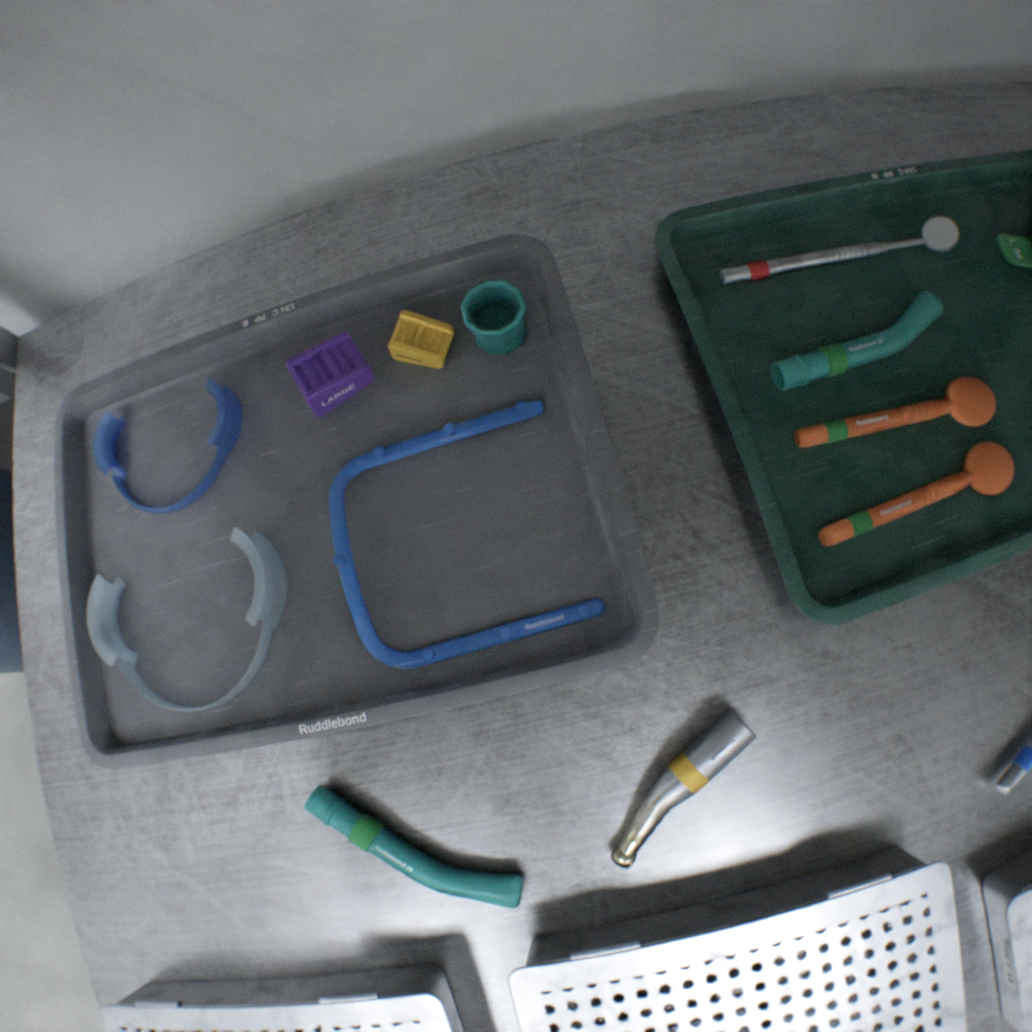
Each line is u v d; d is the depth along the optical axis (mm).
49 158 318
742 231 356
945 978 235
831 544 309
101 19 247
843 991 241
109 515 361
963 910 272
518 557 332
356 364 347
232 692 332
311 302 354
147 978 304
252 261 391
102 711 330
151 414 372
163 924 311
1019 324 329
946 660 302
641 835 290
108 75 282
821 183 340
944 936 240
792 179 366
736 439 315
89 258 417
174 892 315
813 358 321
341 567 316
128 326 393
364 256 382
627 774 308
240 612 340
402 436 351
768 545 324
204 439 364
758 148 373
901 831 287
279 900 310
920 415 316
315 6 289
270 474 354
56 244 390
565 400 346
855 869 274
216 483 357
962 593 308
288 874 312
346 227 388
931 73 417
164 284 397
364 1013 260
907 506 306
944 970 236
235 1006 266
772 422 333
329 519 345
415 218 384
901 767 294
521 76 380
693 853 297
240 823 320
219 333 357
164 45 279
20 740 613
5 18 220
